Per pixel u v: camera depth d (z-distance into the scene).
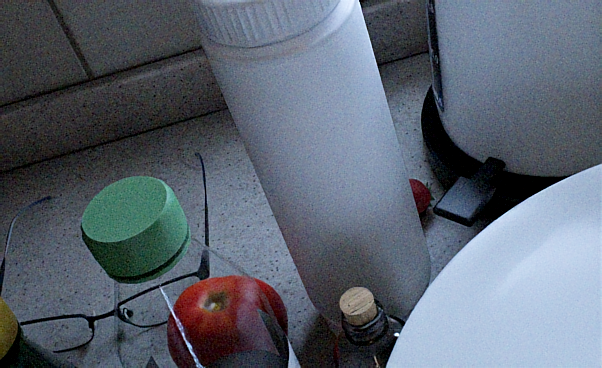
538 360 0.385
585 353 0.381
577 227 0.428
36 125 0.707
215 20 0.386
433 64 0.559
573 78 0.494
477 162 0.562
